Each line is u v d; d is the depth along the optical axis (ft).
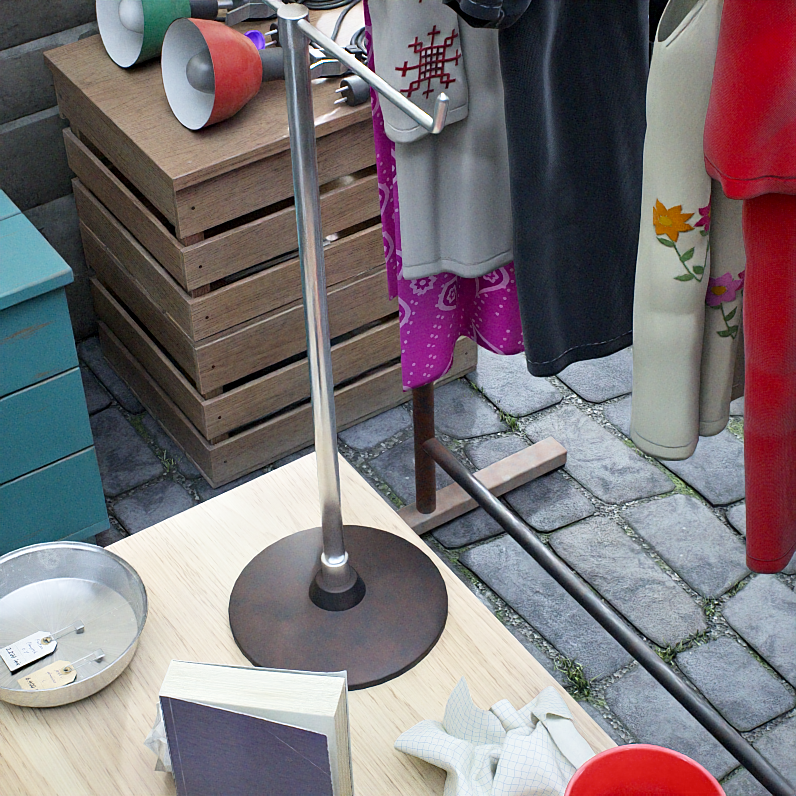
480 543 8.151
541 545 7.306
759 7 3.652
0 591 4.561
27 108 8.370
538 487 8.379
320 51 7.733
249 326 7.978
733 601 7.804
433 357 6.325
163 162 7.330
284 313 8.046
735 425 8.679
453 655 4.429
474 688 4.348
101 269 8.602
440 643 4.460
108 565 4.558
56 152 8.591
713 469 8.433
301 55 3.497
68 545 4.577
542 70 4.813
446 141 5.428
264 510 4.838
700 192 4.392
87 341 9.309
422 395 7.641
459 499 8.170
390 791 4.127
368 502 4.848
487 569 7.999
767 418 4.477
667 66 4.163
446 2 4.600
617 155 5.068
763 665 7.558
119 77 7.851
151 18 7.656
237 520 4.812
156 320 8.180
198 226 7.491
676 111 4.241
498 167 5.496
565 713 4.074
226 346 7.957
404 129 5.201
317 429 4.140
